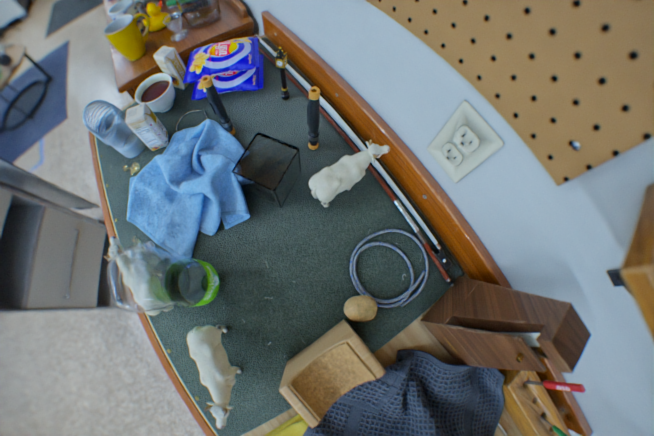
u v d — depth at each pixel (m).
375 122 0.401
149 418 0.903
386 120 0.401
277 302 0.364
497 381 0.300
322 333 0.353
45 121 1.438
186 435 0.898
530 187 0.225
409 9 0.207
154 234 0.380
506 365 0.233
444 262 0.384
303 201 0.417
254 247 0.388
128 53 0.481
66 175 1.298
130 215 0.369
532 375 0.282
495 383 0.305
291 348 0.343
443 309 0.343
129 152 0.411
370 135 0.437
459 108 0.254
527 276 0.286
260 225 0.400
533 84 0.151
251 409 0.307
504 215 0.281
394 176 0.448
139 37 0.475
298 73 0.512
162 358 0.324
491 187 0.279
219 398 0.242
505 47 0.153
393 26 0.263
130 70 0.503
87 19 1.968
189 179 0.402
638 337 0.149
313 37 0.427
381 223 0.413
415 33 0.222
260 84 0.465
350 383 0.249
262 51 0.523
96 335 1.010
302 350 0.339
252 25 0.587
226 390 0.254
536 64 0.140
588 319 0.208
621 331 0.168
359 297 0.339
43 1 2.303
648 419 0.146
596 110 0.117
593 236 0.175
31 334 0.941
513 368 0.224
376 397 0.317
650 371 0.140
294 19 0.438
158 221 0.389
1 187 0.461
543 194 0.213
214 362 0.260
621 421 0.184
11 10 1.870
